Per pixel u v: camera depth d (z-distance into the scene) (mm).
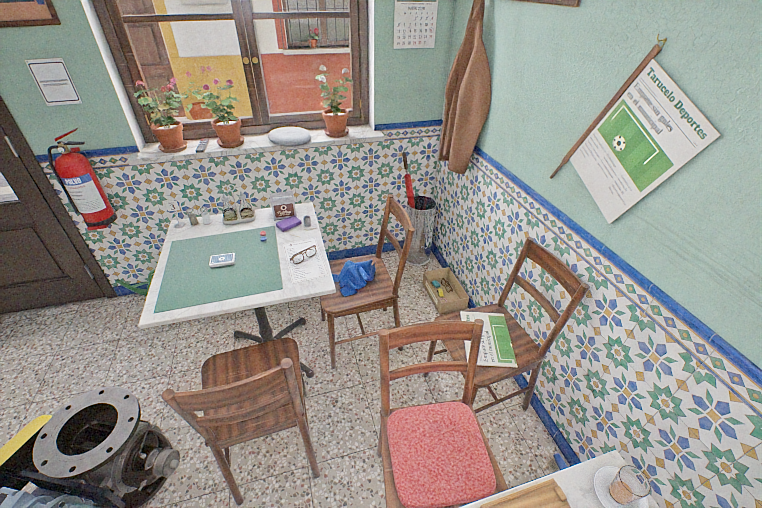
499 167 1741
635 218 1100
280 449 1620
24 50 1522
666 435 1108
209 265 1491
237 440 1259
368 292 1797
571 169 1319
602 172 1178
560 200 1400
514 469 1567
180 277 1429
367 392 1853
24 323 2163
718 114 840
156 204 2090
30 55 1538
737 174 823
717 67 825
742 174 814
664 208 1007
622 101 1066
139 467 1346
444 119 1991
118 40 1694
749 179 802
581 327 1399
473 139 1860
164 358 1991
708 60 840
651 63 963
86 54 1595
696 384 994
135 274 2317
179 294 1353
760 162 777
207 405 983
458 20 1898
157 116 1784
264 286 1397
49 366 1931
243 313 2269
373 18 1848
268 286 1397
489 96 1728
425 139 2336
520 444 1653
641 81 999
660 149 980
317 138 2083
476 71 1706
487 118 1792
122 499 1422
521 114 1538
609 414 1325
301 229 1715
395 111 2169
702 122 868
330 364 1984
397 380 1912
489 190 1885
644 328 1130
